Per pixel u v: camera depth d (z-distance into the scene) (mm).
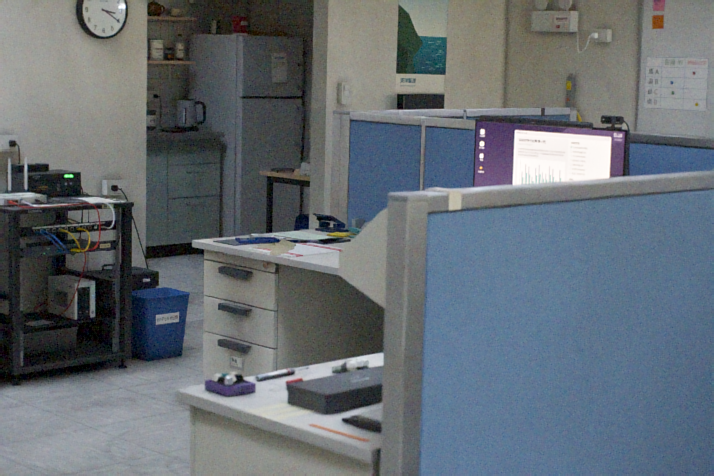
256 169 9974
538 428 2739
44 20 6591
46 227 6066
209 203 9922
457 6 8507
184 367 6440
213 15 10401
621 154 4407
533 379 2712
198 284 8683
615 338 2882
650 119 8107
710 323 3122
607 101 8328
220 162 10027
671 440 3066
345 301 5175
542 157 4625
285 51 10037
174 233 9742
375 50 8078
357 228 5352
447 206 2487
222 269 5091
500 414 2655
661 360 3006
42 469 4851
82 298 6244
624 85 8233
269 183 8376
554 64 8589
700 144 4454
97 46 6804
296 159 10221
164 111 10194
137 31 6952
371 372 2962
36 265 6706
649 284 2944
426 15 8324
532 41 8699
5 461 4932
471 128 5138
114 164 6946
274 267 4923
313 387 2817
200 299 8172
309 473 2683
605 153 4449
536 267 2680
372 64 8074
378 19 8068
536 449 2742
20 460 4948
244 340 5071
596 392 2857
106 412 5621
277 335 4967
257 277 4993
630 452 2964
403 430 2473
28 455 5010
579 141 4516
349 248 2675
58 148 6718
